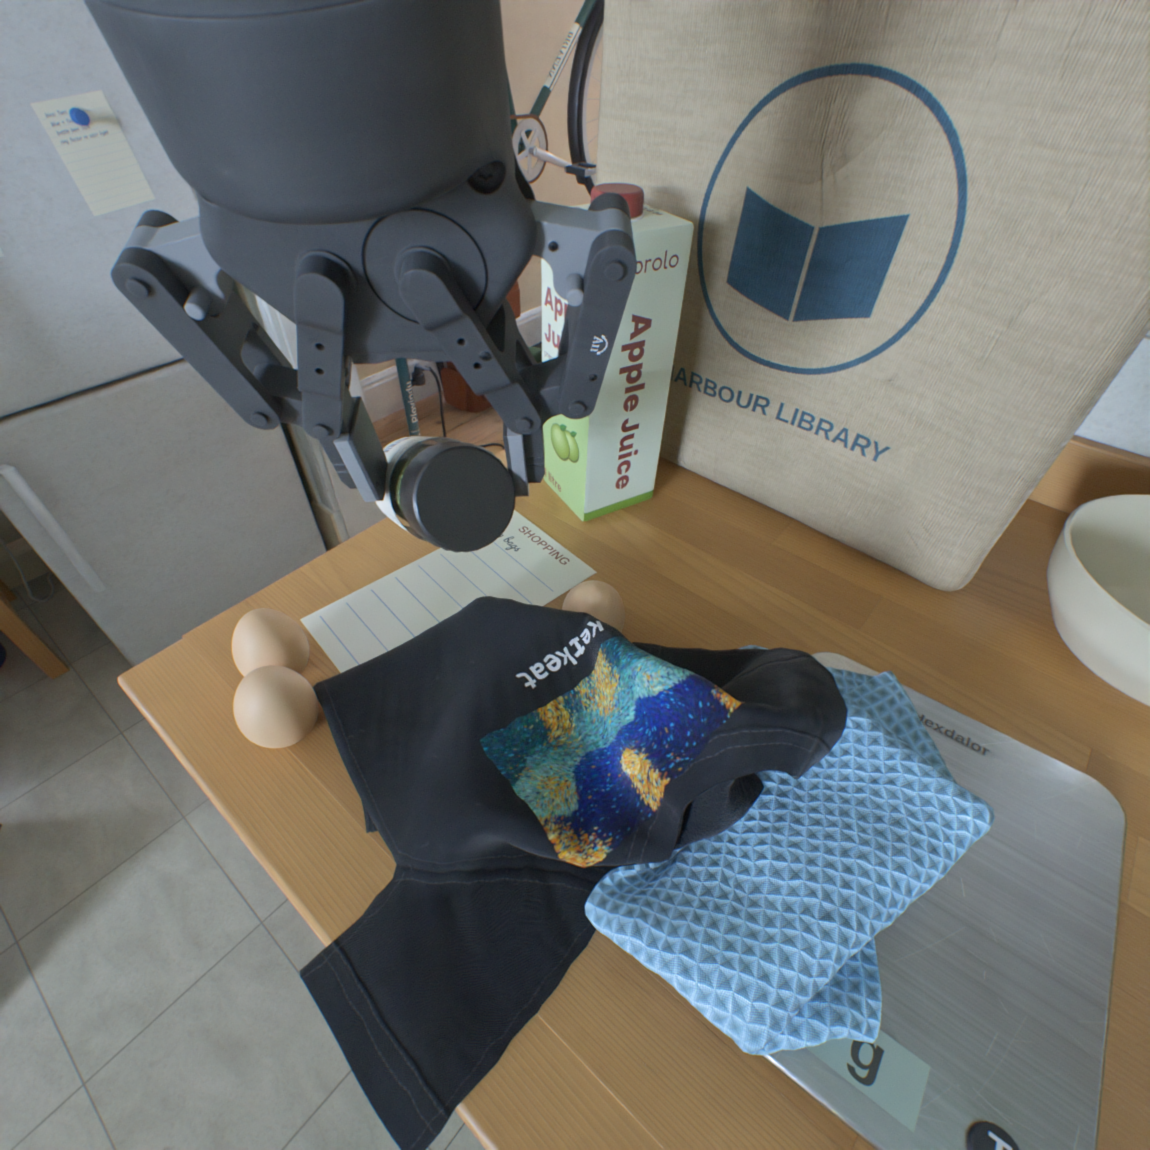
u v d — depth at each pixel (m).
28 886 1.130
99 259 1.019
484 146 0.122
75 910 1.102
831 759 0.302
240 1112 0.909
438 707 0.333
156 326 0.163
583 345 0.172
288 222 0.118
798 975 0.231
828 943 0.237
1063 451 0.485
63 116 0.907
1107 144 0.264
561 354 0.198
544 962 0.264
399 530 0.479
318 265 0.145
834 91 0.321
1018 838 0.293
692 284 0.436
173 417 1.229
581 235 0.152
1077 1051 0.234
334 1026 0.251
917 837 0.266
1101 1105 0.236
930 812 0.273
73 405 1.090
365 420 0.221
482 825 0.272
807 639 0.405
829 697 0.288
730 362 0.446
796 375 0.424
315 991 0.259
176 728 0.349
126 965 1.042
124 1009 0.997
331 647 0.393
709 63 0.356
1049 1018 0.241
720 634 0.407
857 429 0.413
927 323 0.352
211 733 0.347
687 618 0.416
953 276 0.331
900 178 0.327
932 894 0.274
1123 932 0.280
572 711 0.329
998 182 0.299
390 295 0.158
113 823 1.217
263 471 1.440
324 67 0.096
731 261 0.403
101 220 0.997
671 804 0.275
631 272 0.153
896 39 0.295
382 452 0.240
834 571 0.453
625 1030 0.251
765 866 0.266
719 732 0.268
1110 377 0.307
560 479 0.496
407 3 0.095
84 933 1.076
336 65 0.096
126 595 1.330
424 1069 0.238
